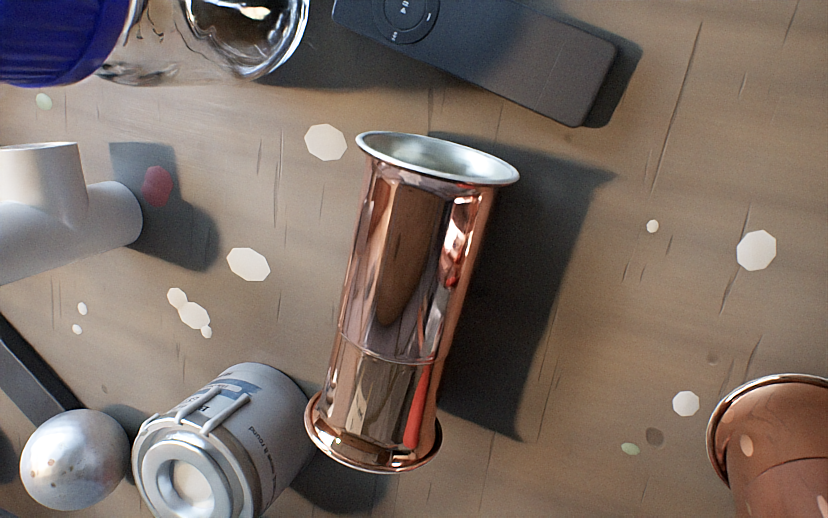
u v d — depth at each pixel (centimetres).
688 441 19.4
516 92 17.6
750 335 17.9
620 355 19.5
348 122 20.7
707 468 19.4
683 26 16.5
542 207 19.1
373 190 16.6
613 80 17.5
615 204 18.3
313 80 20.8
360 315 17.6
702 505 19.8
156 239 25.1
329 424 19.2
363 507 24.9
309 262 22.8
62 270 27.6
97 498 26.5
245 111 22.0
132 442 29.0
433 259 16.5
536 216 19.3
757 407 17.6
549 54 17.1
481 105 19.0
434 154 19.4
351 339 18.0
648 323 18.9
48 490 25.3
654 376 19.3
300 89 21.0
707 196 17.4
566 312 19.7
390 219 16.3
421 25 18.1
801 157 16.3
